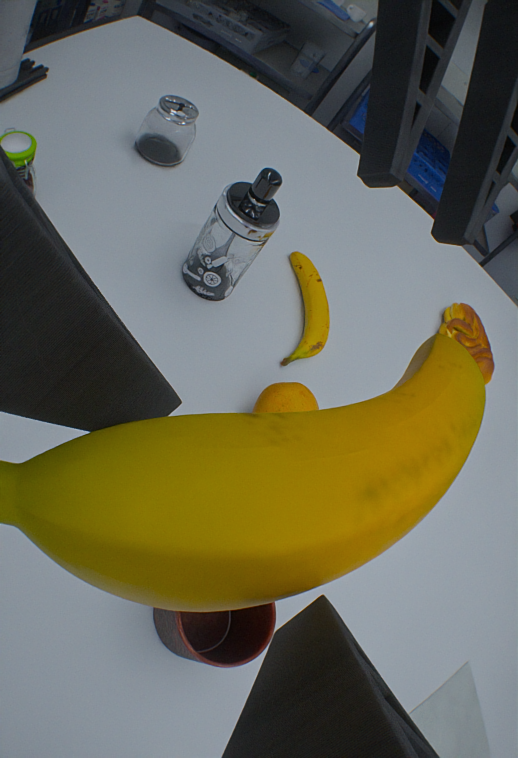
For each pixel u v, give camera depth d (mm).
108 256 446
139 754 257
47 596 283
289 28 1625
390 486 80
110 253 449
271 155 711
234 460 67
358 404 96
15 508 57
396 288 720
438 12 75
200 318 476
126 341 58
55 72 536
